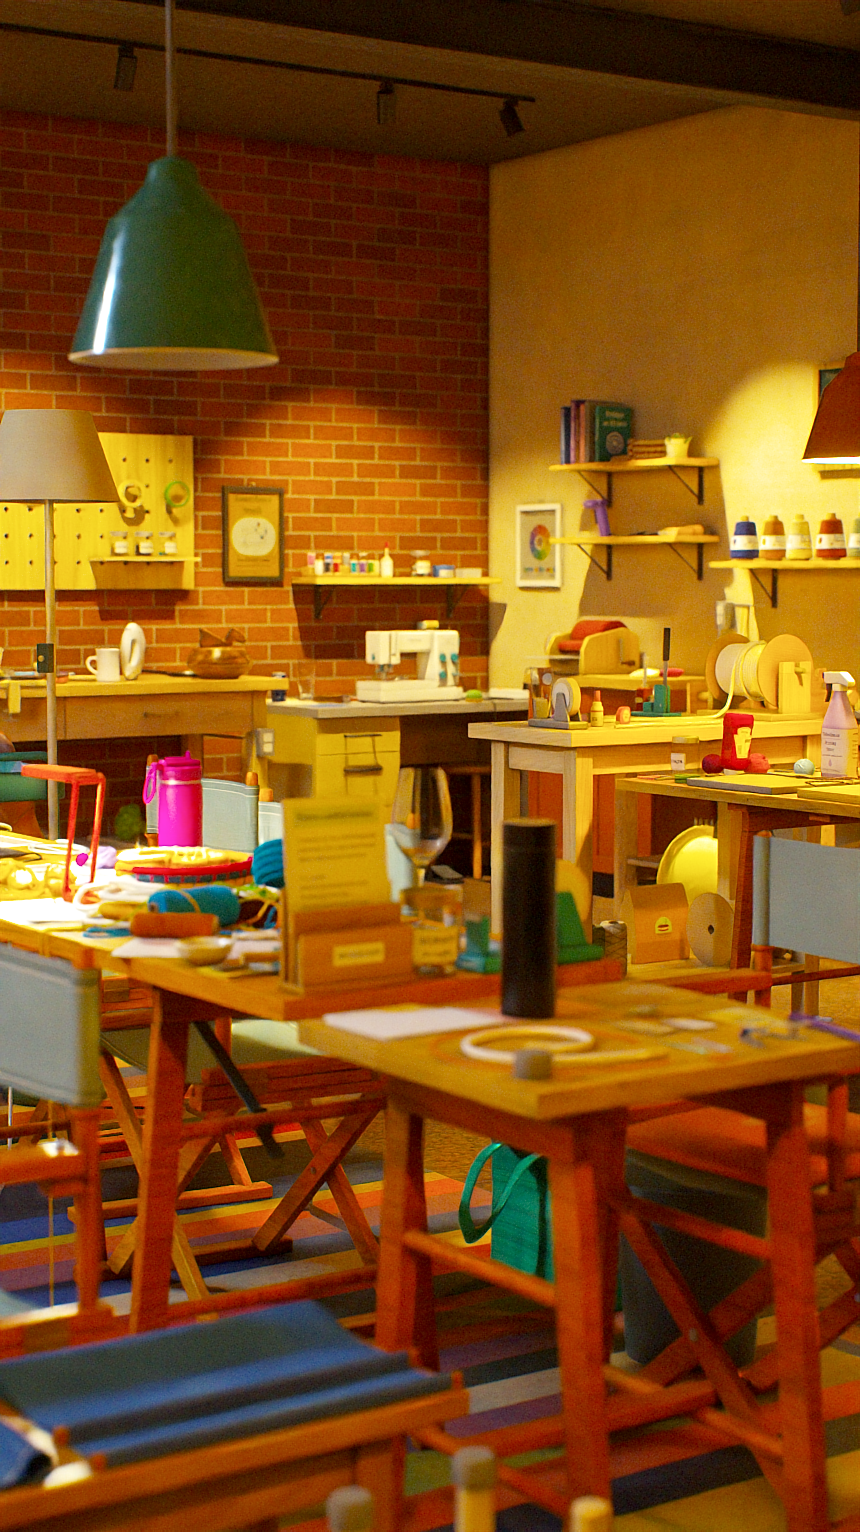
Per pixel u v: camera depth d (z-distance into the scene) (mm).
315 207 9743
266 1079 3788
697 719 6328
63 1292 4172
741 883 5686
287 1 6828
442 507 10192
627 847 8646
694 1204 3710
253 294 3052
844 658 8570
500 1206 4045
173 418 9441
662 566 9385
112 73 8346
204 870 3578
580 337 9749
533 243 9982
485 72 8334
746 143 8874
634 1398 2768
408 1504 3218
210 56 8015
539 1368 3770
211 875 3585
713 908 6408
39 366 9105
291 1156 5149
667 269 9279
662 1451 3412
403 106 8936
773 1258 2658
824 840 7798
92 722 8677
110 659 8747
